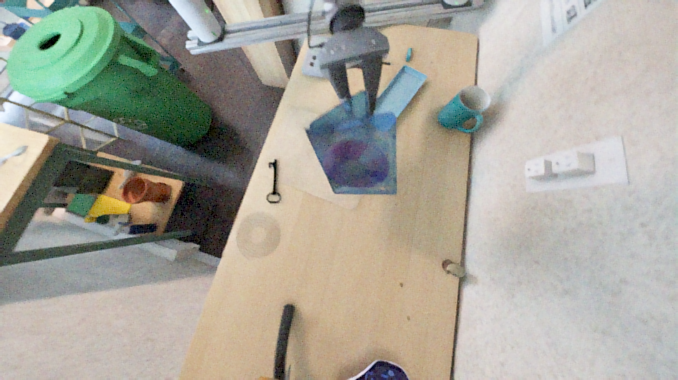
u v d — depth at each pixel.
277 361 0.328
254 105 1.447
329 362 0.367
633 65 0.207
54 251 0.604
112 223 0.931
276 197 0.464
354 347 0.371
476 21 0.606
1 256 0.502
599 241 0.203
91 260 0.790
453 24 0.805
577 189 0.235
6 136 0.536
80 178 1.078
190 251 1.083
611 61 0.228
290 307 0.378
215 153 1.359
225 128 1.410
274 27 0.581
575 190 0.237
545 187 0.271
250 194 0.471
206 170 1.328
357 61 0.297
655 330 0.154
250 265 0.426
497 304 0.305
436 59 0.541
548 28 0.329
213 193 1.278
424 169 0.456
